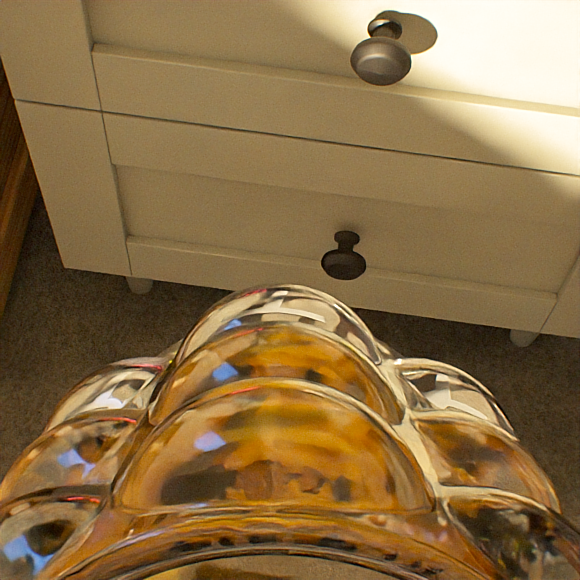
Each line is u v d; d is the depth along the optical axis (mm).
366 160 733
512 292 877
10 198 1013
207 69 669
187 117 716
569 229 791
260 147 736
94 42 672
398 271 881
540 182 730
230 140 733
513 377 1063
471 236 818
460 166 725
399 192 763
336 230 836
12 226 1017
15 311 1070
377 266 878
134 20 649
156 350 1058
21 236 1052
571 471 1022
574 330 915
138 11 641
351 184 762
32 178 1063
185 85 686
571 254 822
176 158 761
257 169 760
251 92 683
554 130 678
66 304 1076
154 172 796
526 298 877
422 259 858
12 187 1018
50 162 787
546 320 907
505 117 673
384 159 730
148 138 744
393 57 590
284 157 743
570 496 1011
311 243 859
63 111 728
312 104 686
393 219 811
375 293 903
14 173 1025
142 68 676
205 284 929
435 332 1081
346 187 766
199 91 689
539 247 819
